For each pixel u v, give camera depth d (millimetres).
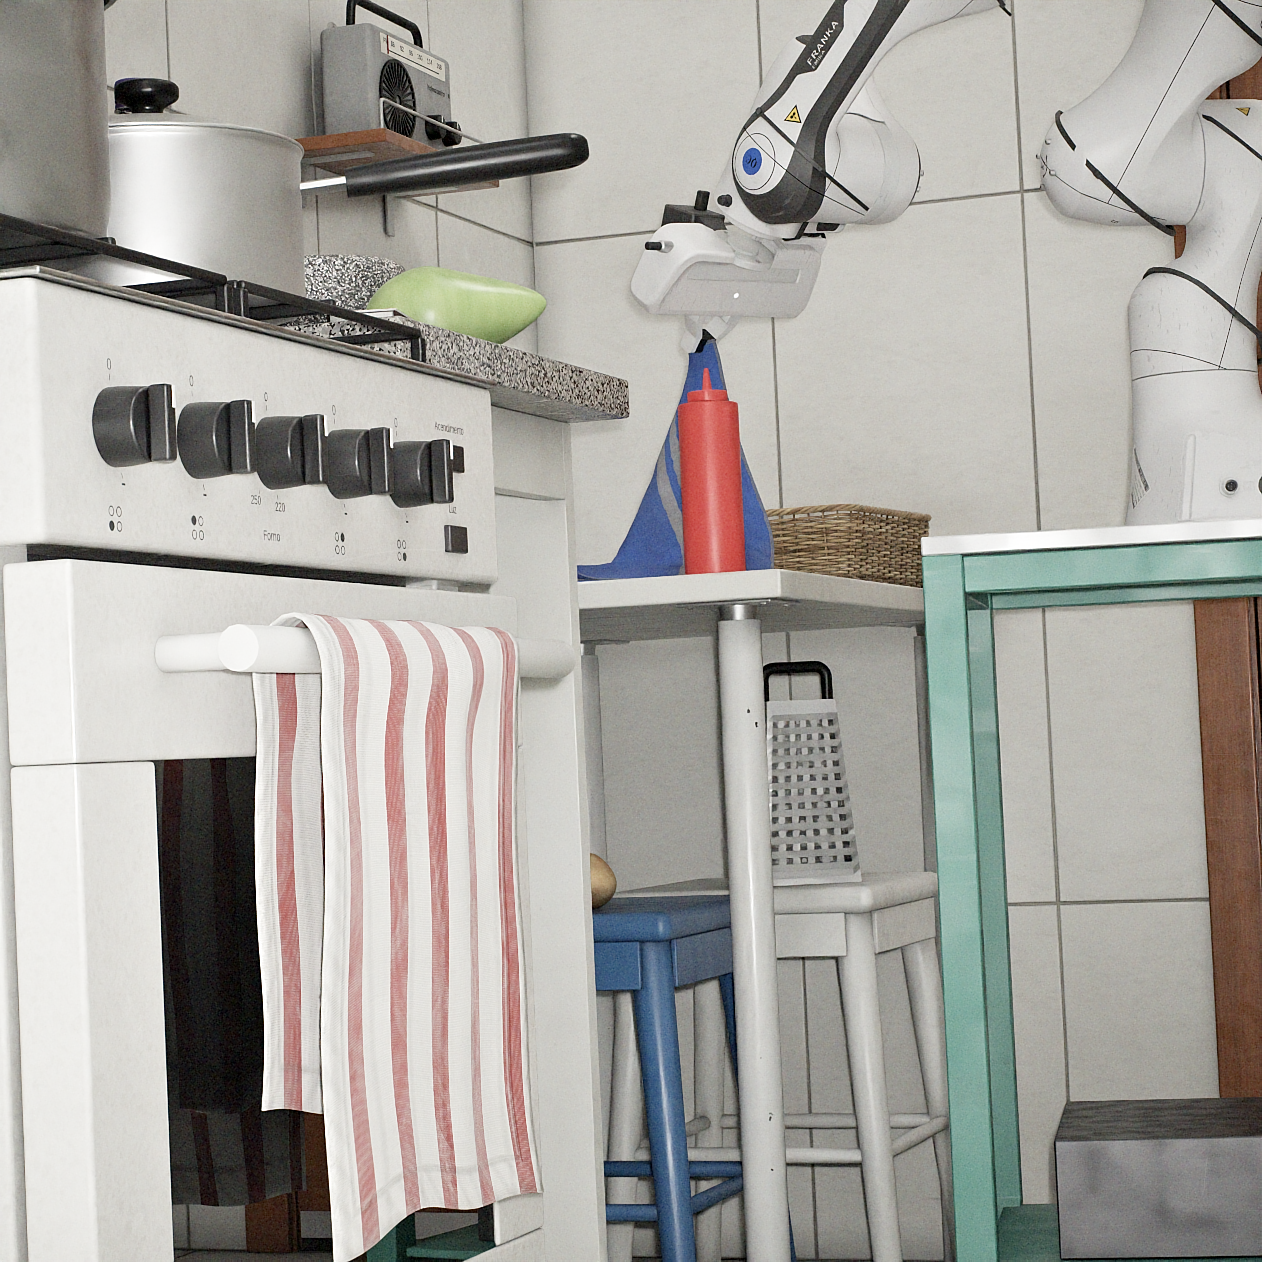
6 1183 1362
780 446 3543
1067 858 3413
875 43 2542
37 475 1367
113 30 2733
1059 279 3431
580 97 3640
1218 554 2489
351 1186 1431
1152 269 2682
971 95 3472
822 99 2565
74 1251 1353
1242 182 2654
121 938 1386
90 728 1371
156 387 1414
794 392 3538
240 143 1729
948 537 2528
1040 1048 3418
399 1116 1488
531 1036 1833
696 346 2837
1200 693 3353
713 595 2700
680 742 3577
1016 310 3448
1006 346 3451
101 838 1374
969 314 3467
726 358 3568
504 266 3569
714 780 3561
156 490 1464
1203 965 3357
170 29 2833
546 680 2336
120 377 1438
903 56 3501
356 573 1691
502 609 1829
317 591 1595
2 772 1374
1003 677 3443
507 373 2107
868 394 3507
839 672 3511
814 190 2593
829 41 2563
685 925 2766
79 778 1360
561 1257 2320
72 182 1512
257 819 1446
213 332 1528
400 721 1516
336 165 3104
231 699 1499
